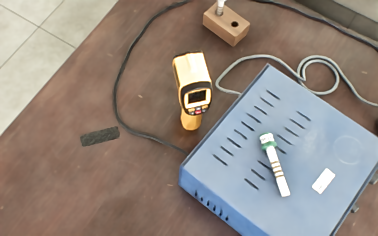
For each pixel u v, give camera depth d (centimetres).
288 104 80.8
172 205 84.6
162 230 82.6
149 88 94.8
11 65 197.5
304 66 97.8
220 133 77.9
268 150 75.1
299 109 80.5
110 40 99.4
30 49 201.3
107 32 100.3
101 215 83.3
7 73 195.8
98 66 96.5
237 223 77.7
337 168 76.1
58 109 91.9
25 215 82.7
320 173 75.6
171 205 84.6
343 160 76.8
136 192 85.4
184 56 78.4
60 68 95.9
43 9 210.7
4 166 86.4
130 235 82.0
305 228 71.6
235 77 96.8
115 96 93.0
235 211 73.2
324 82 97.2
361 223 84.7
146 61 97.5
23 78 195.1
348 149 77.6
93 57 97.4
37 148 88.2
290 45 100.8
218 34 100.3
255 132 78.3
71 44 203.3
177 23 102.1
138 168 87.4
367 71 98.8
